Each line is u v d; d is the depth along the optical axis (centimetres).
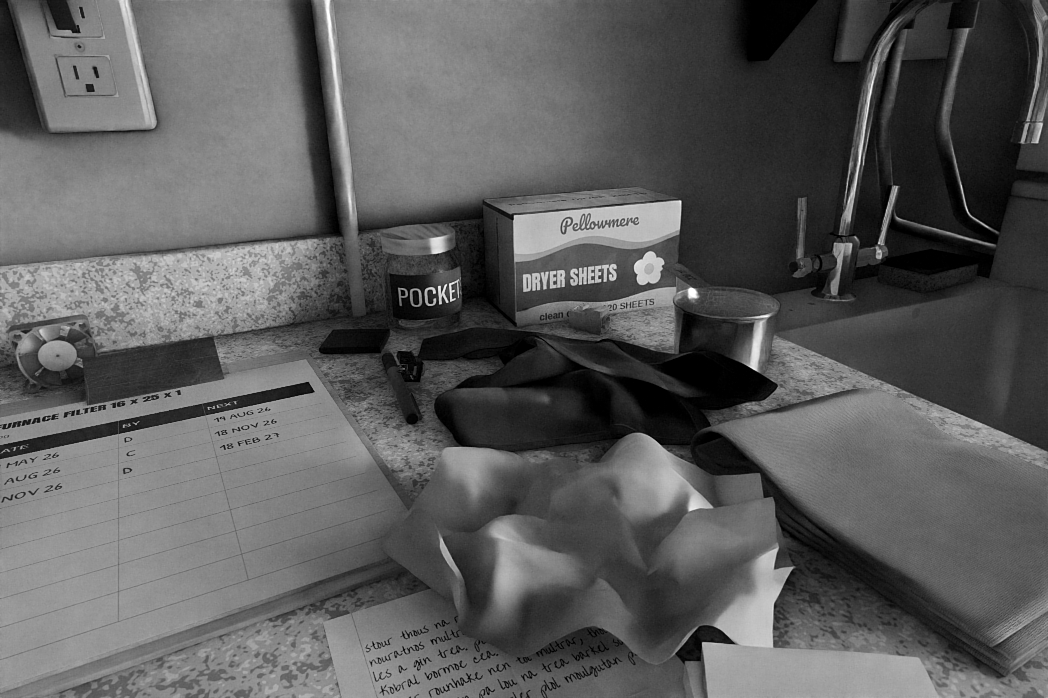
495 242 67.0
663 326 64.6
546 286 64.7
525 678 27.4
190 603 31.1
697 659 28.2
